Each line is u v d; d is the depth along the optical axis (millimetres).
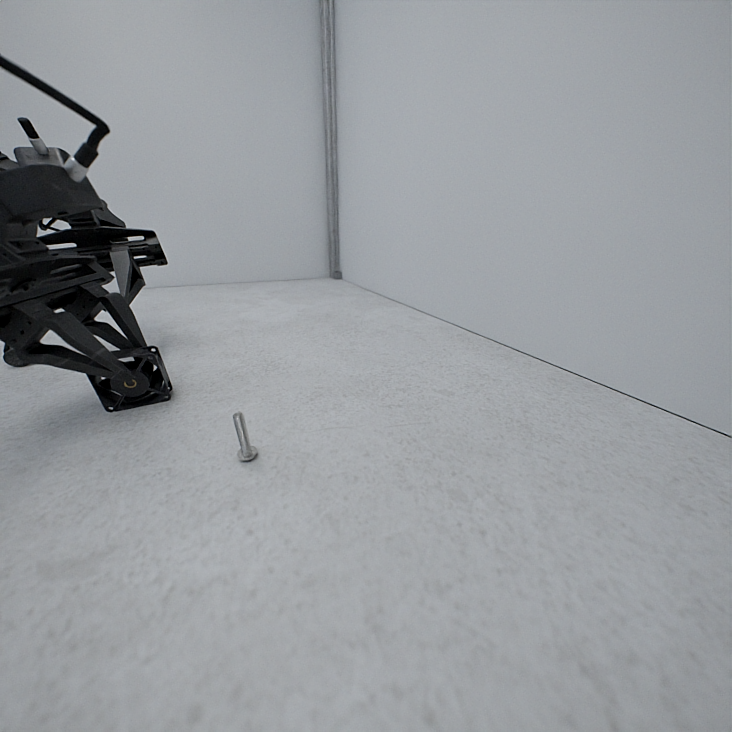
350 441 256
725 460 240
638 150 285
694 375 281
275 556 166
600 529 183
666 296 288
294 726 110
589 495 207
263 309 663
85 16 612
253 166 848
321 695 117
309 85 818
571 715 113
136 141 726
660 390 306
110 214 411
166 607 143
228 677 121
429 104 519
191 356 420
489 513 193
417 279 652
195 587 151
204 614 141
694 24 240
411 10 514
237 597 148
